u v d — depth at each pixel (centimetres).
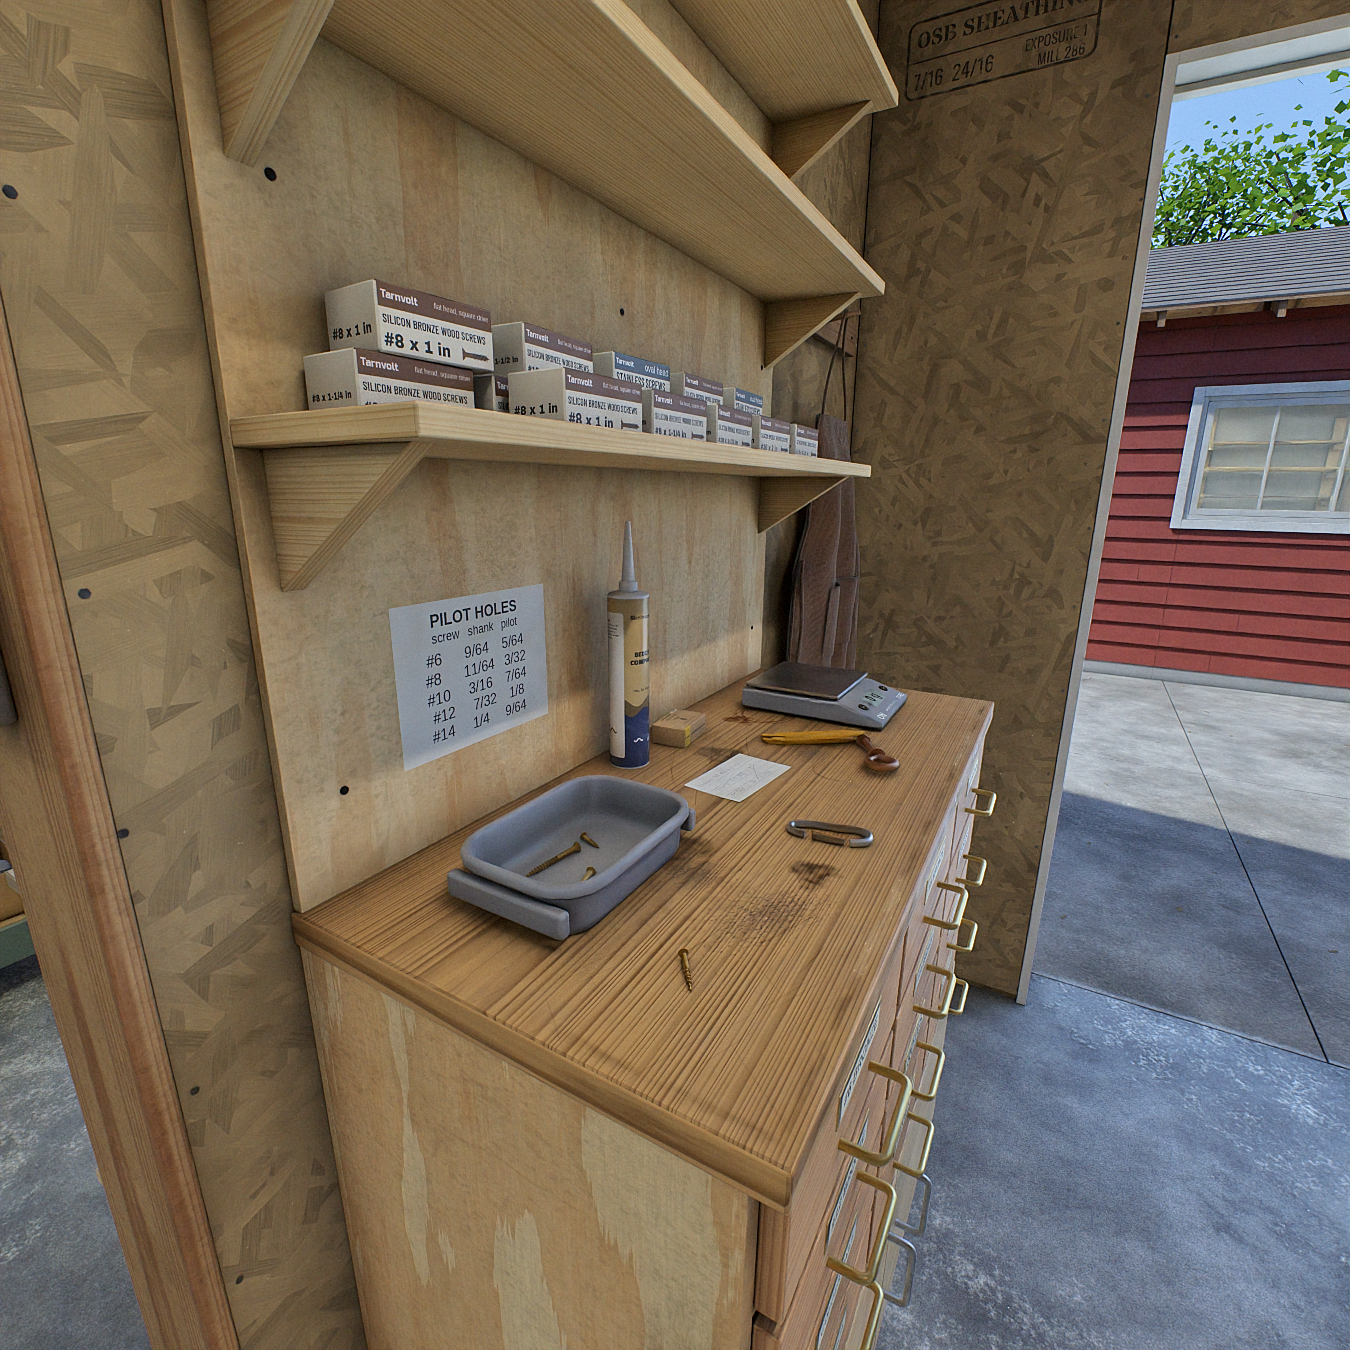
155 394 42.6
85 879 42.9
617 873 53.1
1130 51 126.8
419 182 55.0
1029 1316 109.0
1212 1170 133.0
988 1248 119.2
